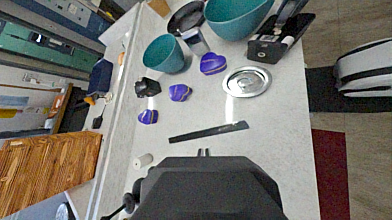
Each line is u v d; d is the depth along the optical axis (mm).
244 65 303
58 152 514
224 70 329
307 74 701
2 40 2248
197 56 403
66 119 1323
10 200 402
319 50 826
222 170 78
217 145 297
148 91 422
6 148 416
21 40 2435
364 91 483
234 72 295
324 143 718
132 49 537
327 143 711
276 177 221
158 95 475
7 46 2300
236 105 292
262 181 74
